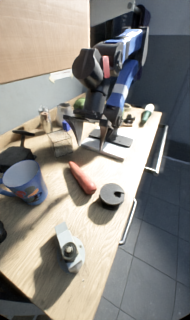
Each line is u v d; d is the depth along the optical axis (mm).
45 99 755
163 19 1079
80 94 1045
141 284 883
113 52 324
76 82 954
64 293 249
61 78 813
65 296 246
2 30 223
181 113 1499
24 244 309
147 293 851
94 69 278
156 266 956
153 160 1820
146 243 1066
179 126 1585
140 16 854
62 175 471
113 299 830
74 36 370
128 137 610
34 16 261
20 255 293
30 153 508
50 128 668
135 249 1034
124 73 509
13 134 613
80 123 417
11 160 464
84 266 280
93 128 725
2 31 223
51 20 295
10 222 346
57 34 320
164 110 1460
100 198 387
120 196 378
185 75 1288
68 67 387
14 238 318
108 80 353
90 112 327
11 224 343
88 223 347
